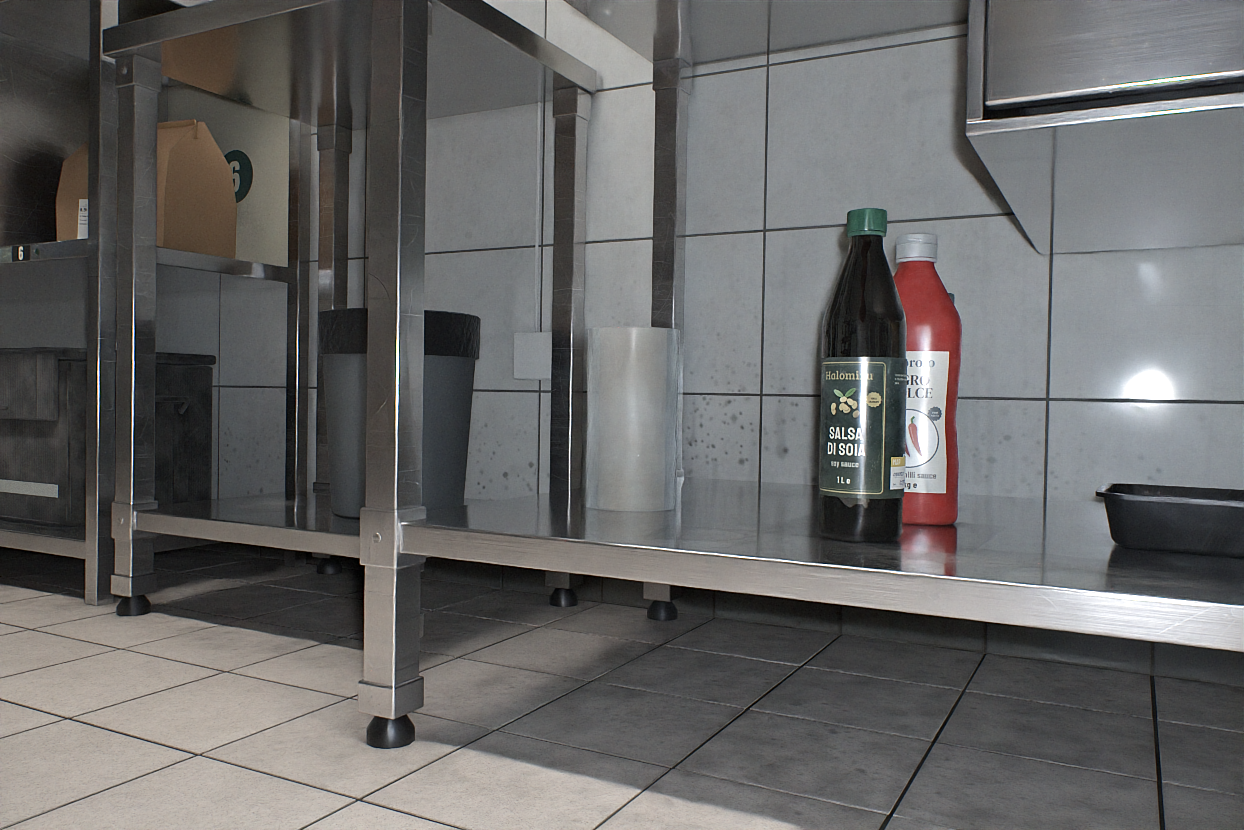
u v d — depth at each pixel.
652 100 1.563
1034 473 1.300
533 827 0.774
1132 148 0.720
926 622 1.366
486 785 0.855
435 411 1.398
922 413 0.974
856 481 0.845
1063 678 1.219
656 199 1.494
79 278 1.845
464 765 0.900
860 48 1.405
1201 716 1.079
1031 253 1.299
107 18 1.519
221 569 1.855
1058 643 1.286
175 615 1.474
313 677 1.168
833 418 0.858
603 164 1.607
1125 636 0.642
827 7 1.276
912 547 0.828
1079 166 0.777
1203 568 0.747
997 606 0.679
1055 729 1.028
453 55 1.425
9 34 1.786
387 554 0.931
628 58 1.583
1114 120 0.650
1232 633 0.613
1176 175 0.802
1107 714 1.080
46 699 1.069
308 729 0.989
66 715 1.019
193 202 1.756
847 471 0.848
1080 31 0.642
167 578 1.759
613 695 1.118
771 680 1.188
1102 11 0.635
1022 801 0.841
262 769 0.883
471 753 0.931
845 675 1.216
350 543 1.255
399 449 0.933
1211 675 1.204
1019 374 1.308
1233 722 1.060
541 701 1.092
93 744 0.937
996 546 0.842
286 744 0.946
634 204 1.580
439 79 1.535
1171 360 1.224
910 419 0.978
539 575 1.670
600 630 1.426
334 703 1.076
